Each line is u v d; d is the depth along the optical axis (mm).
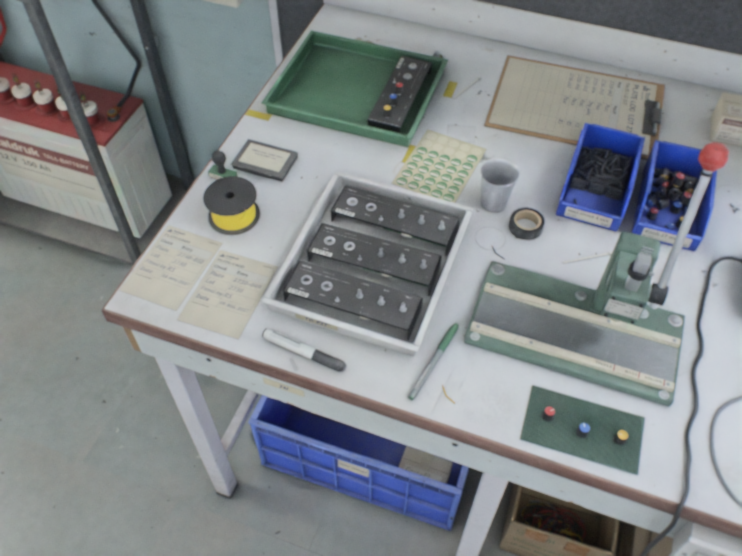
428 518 1750
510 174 1228
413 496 1674
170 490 1809
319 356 1058
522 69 1479
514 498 1634
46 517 1770
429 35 1556
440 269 1171
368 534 1743
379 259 1146
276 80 1420
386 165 1319
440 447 1094
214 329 1107
